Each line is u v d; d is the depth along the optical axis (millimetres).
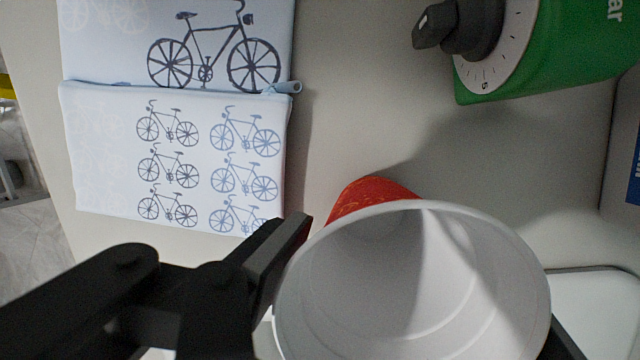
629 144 124
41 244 1389
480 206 159
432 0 133
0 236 1422
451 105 146
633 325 158
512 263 63
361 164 162
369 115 153
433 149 154
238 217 166
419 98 147
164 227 193
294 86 154
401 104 149
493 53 94
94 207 175
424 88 145
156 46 151
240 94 143
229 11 139
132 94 152
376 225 170
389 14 137
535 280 57
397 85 147
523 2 73
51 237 1362
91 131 163
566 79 78
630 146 123
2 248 1448
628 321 157
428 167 157
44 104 179
